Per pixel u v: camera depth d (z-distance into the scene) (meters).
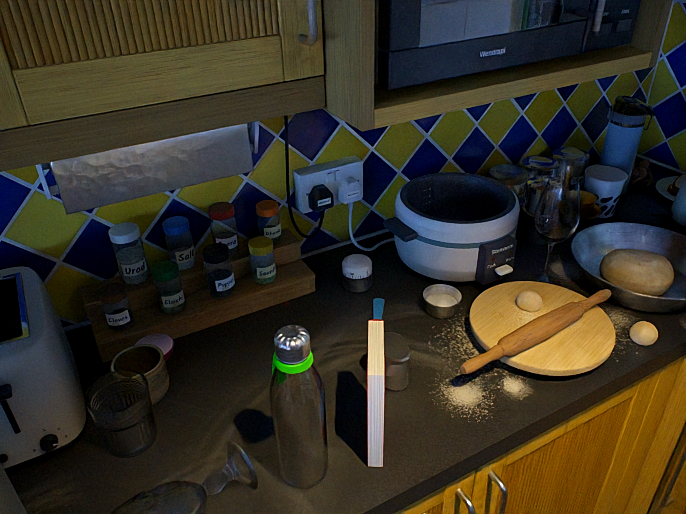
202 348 1.046
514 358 0.951
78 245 1.036
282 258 1.183
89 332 1.091
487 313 1.052
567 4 0.816
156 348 0.932
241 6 0.674
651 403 1.121
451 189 1.302
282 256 1.181
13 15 0.572
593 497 1.218
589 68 0.874
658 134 1.656
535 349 0.968
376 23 0.720
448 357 1.011
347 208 1.299
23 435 0.806
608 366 0.984
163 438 0.875
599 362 0.947
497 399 0.926
